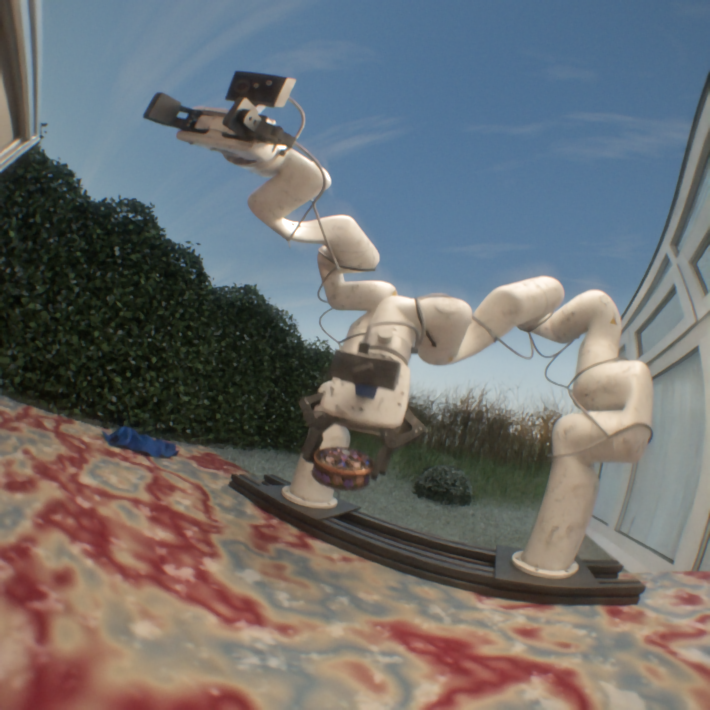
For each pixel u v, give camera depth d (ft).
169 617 0.352
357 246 1.710
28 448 0.746
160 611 0.360
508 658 0.323
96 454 1.276
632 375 0.970
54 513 0.492
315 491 1.653
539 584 0.723
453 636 0.510
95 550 0.469
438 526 7.848
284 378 17.611
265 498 1.643
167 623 0.322
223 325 13.192
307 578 0.876
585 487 0.952
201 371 11.314
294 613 0.594
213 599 0.538
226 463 2.498
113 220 6.939
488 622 0.585
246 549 0.994
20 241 4.016
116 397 8.102
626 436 0.843
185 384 11.617
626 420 0.880
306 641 0.442
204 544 0.900
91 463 1.114
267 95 0.558
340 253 1.742
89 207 6.023
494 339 1.471
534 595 0.721
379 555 1.189
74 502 0.657
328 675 0.288
